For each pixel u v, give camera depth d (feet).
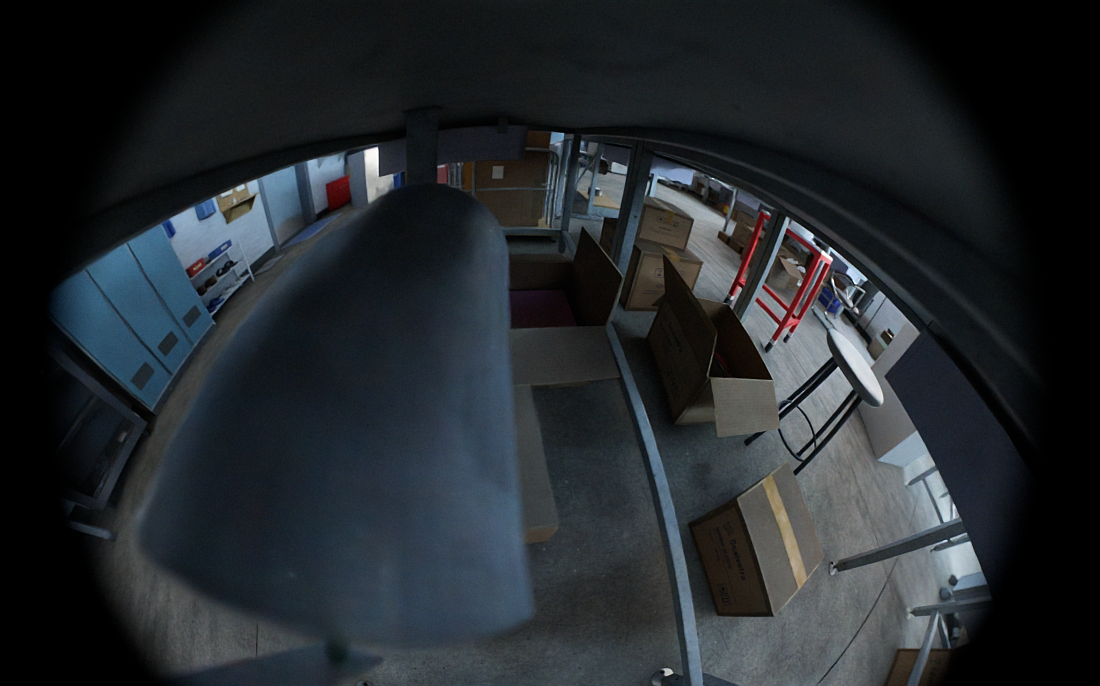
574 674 1.022
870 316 6.094
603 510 2.079
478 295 0.807
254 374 0.243
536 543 1.853
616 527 1.977
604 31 0.169
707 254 6.583
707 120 0.553
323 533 0.200
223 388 0.201
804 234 2.564
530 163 4.441
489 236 1.138
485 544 0.409
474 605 0.297
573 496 2.153
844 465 2.228
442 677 0.874
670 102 0.509
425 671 0.879
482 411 0.602
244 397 0.214
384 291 0.502
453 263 0.755
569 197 3.964
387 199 0.871
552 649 1.197
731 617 1.227
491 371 0.726
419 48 0.196
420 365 0.485
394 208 0.774
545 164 4.860
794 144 0.316
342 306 0.417
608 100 0.728
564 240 4.291
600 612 1.446
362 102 0.427
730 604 1.181
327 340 0.360
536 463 1.556
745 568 1.173
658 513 1.603
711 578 1.502
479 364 0.665
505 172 4.508
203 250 2.274
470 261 0.849
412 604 0.222
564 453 2.418
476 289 0.811
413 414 0.420
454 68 0.352
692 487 2.226
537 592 1.561
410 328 0.506
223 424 0.171
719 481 2.258
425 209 0.843
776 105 0.193
